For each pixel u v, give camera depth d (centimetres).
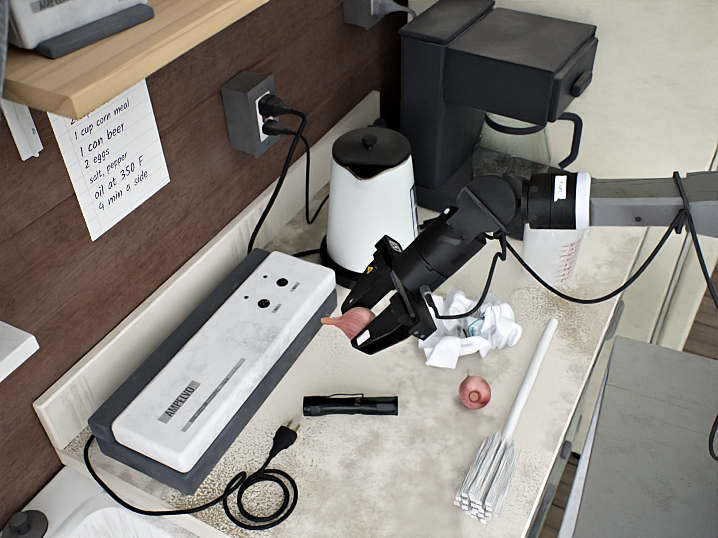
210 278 114.6
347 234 112.9
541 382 102.4
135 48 56.6
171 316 108.5
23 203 81.1
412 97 121.0
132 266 100.9
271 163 124.4
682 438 97.1
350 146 108.8
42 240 85.1
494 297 112.5
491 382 102.7
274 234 128.4
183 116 101.3
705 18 115.0
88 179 88.4
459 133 128.7
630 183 72.3
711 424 98.7
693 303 147.1
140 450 89.1
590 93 131.0
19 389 88.9
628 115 130.1
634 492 91.3
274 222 127.2
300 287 106.9
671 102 125.2
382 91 155.4
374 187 106.5
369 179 104.1
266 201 122.7
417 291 79.4
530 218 73.8
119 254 97.3
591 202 71.9
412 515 87.7
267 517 86.9
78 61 55.2
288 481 91.7
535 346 107.6
